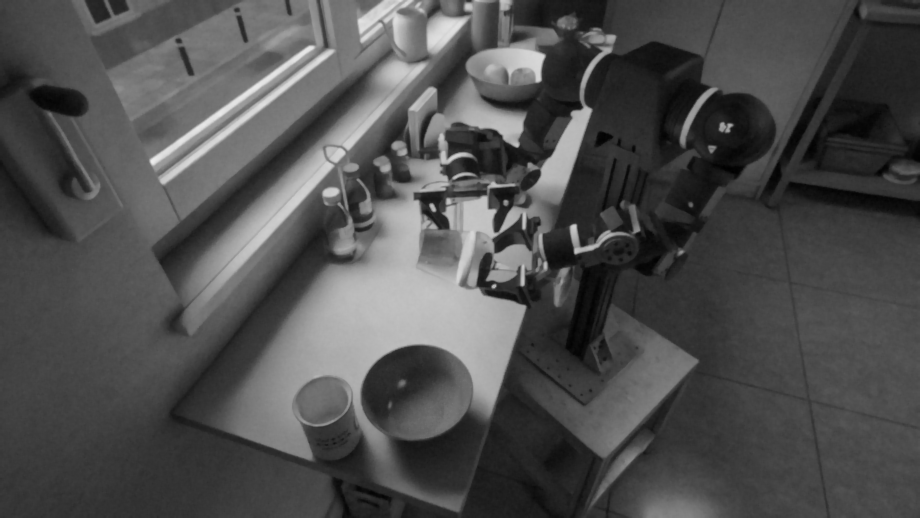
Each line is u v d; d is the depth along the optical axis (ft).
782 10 6.791
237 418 2.507
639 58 2.724
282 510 3.917
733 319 6.771
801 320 6.748
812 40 6.901
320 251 3.362
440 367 2.557
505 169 3.306
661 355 4.468
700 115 2.583
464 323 2.915
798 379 6.112
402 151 3.725
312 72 3.479
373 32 4.323
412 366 2.580
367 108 3.884
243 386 2.636
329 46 3.711
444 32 4.958
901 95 8.381
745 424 5.706
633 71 2.679
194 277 2.616
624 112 2.829
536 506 5.097
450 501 2.214
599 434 3.950
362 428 2.461
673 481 5.263
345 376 2.671
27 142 1.570
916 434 5.616
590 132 3.064
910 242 7.799
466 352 2.771
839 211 8.353
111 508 2.330
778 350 6.411
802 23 6.815
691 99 2.622
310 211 3.340
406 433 2.407
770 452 5.477
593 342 4.245
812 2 6.640
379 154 4.131
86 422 2.102
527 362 4.429
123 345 2.186
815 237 7.905
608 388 4.238
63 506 2.094
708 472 5.327
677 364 4.401
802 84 7.270
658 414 5.001
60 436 2.008
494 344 2.807
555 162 4.081
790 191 8.746
